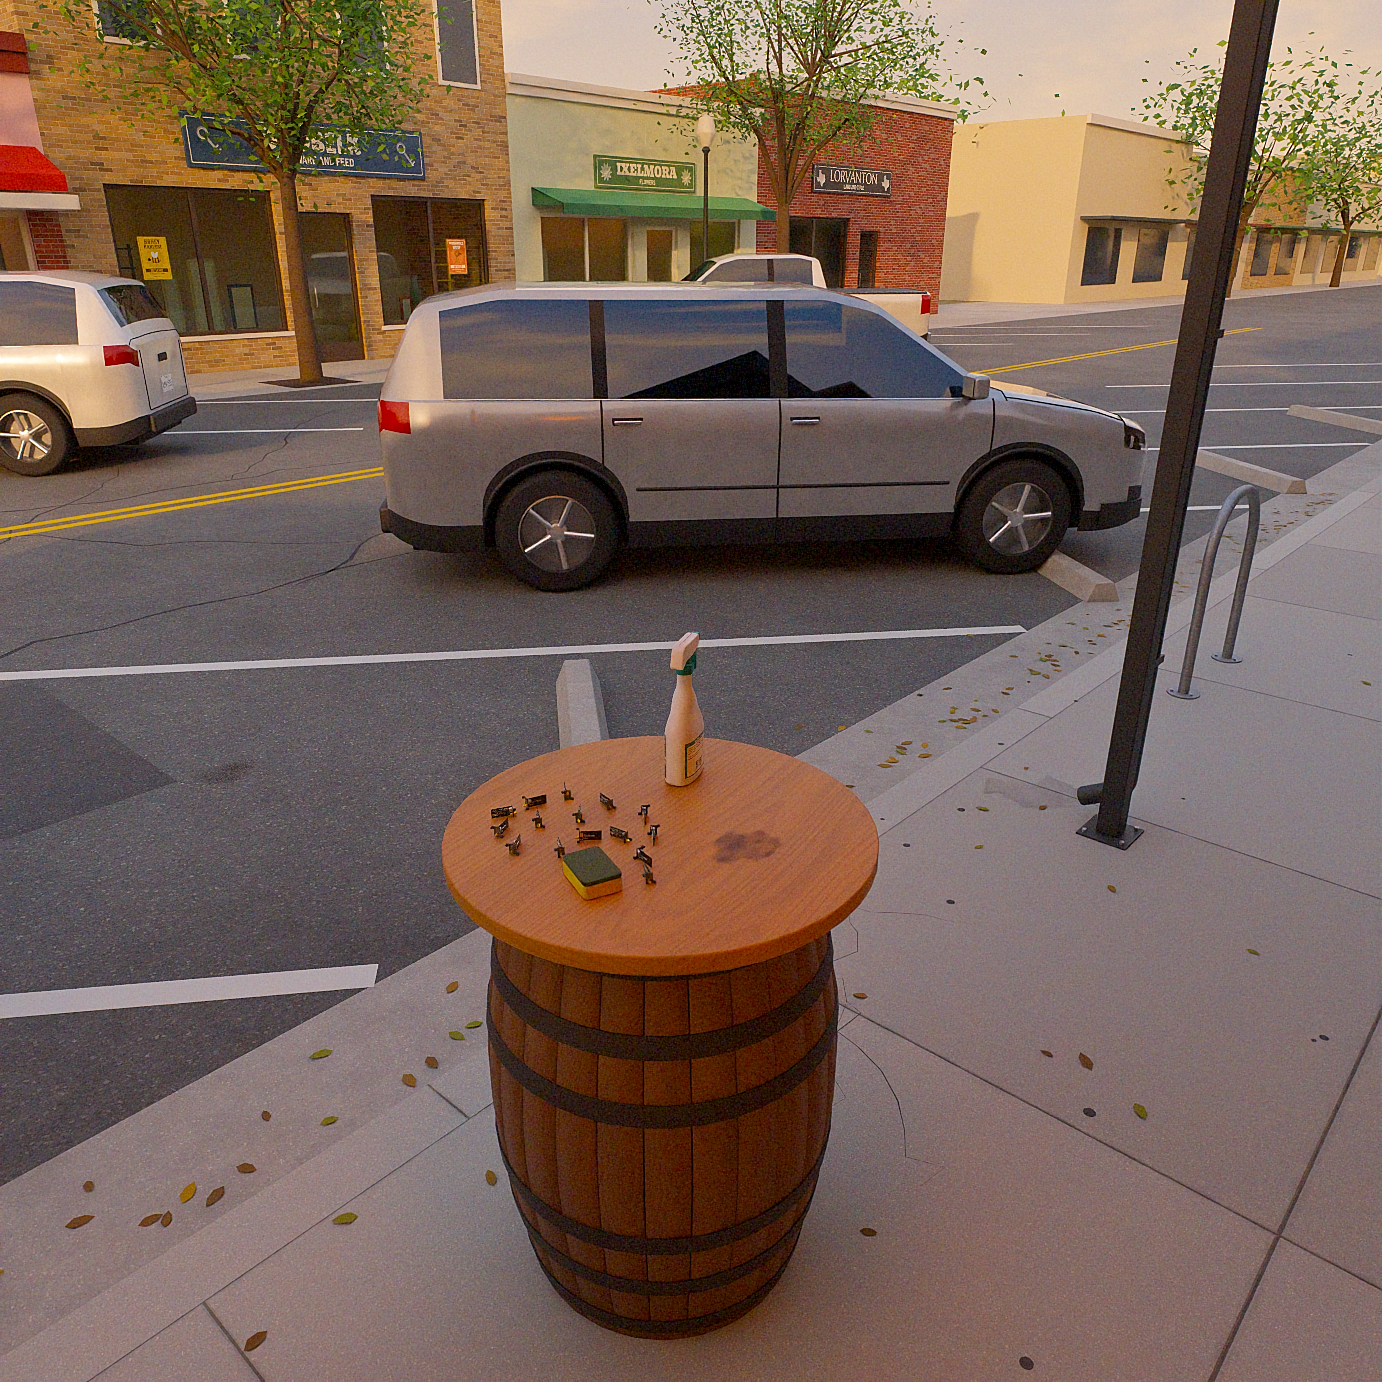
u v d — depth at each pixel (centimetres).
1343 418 1204.5
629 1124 167.8
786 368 593.5
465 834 180.7
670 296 585.3
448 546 600.3
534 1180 183.2
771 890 165.0
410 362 570.1
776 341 592.2
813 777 200.3
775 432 595.0
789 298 593.4
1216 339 305.8
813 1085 181.3
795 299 593.5
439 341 570.0
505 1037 179.5
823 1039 181.4
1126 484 643.7
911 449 610.8
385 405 576.1
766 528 618.1
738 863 172.2
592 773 201.7
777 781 198.8
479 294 574.3
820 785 197.3
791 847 176.8
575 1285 192.5
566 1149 174.0
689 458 595.4
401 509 593.9
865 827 183.0
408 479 585.3
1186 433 307.8
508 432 576.7
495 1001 182.8
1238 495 456.9
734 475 602.9
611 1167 171.7
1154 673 344.6
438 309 570.3
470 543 600.6
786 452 601.2
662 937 153.7
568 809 188.7
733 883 166.8
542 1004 169.8
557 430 579.7
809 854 174.8
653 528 608.7
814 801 191.6
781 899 162.7
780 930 155.3
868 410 599.8
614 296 581.4
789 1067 174.3
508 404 574.6
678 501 604.1
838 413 597.4
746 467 601.9
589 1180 174.4
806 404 595.1
